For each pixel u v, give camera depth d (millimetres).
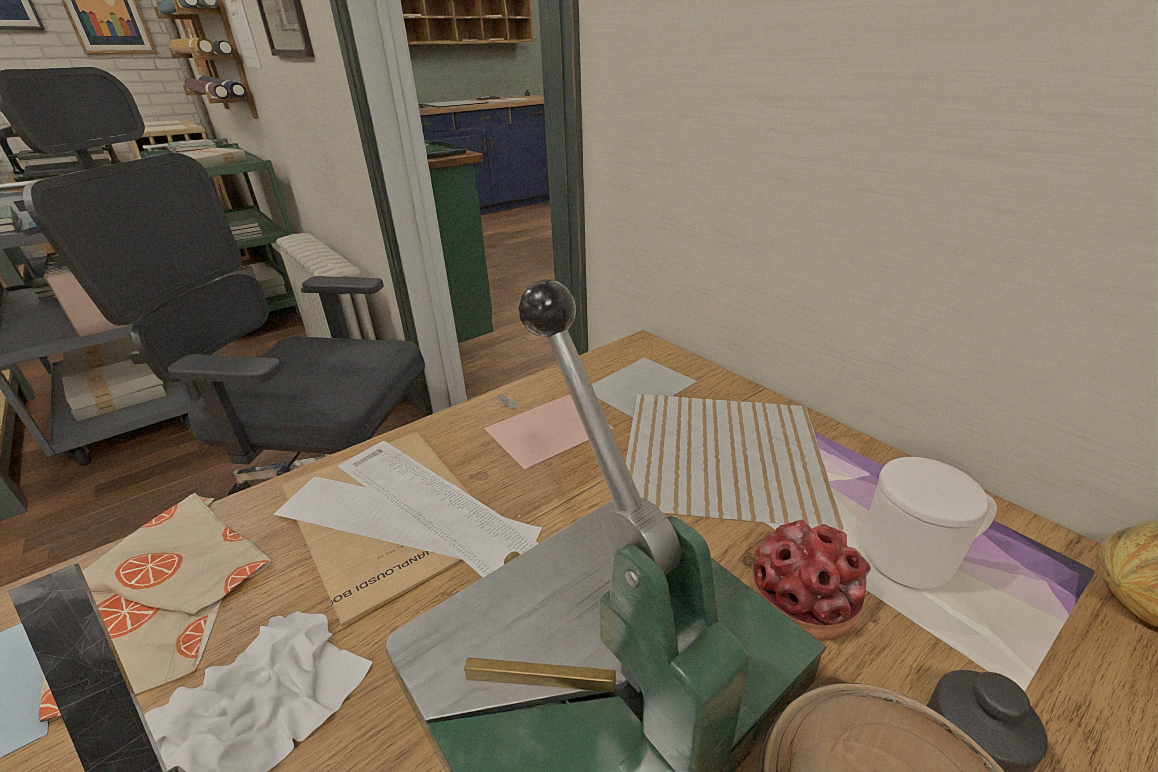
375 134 1763
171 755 402
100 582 528
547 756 366
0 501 1868
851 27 614
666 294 981
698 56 771
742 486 650
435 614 458
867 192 658
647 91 861
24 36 3387
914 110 594
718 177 813
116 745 277
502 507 632
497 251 4220
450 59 4906
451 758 367
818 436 730
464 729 382
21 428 2352
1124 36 464
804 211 727
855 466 678
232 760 410
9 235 1703
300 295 2584
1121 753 409
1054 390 583
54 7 3414
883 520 514
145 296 1516
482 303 2921
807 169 705
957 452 681
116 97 1469
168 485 2020
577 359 322
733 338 895
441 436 750
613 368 896
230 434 1465
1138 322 516
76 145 1378
